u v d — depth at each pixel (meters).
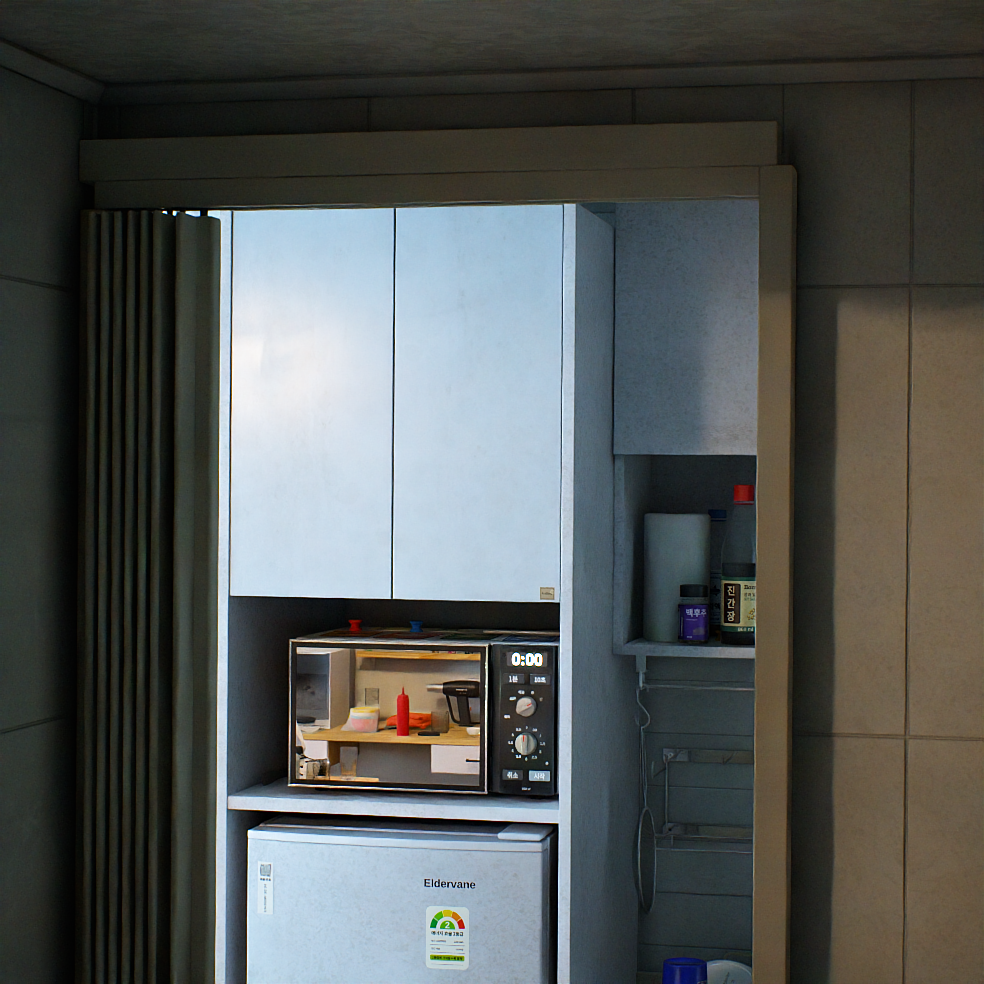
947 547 1.954
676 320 3.827
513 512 3.539
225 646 3.646
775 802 1.948
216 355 2.080
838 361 1.975
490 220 3.546
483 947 3.537
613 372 3.865
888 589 1.966
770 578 1.948
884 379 1.966
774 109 1.988
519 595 3.537
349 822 3.712
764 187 1.949
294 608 3.988
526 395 3.534
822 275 1.978
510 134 2.004
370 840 3.569
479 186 2.011
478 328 3.551
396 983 3.561
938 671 1.956
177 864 2.041
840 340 1.975
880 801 1.968
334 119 2.080
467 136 2.013
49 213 2.035
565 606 3.518
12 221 1.959
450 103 2.055
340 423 3.603
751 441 3.798
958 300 1.952
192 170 2.072
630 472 3.932
